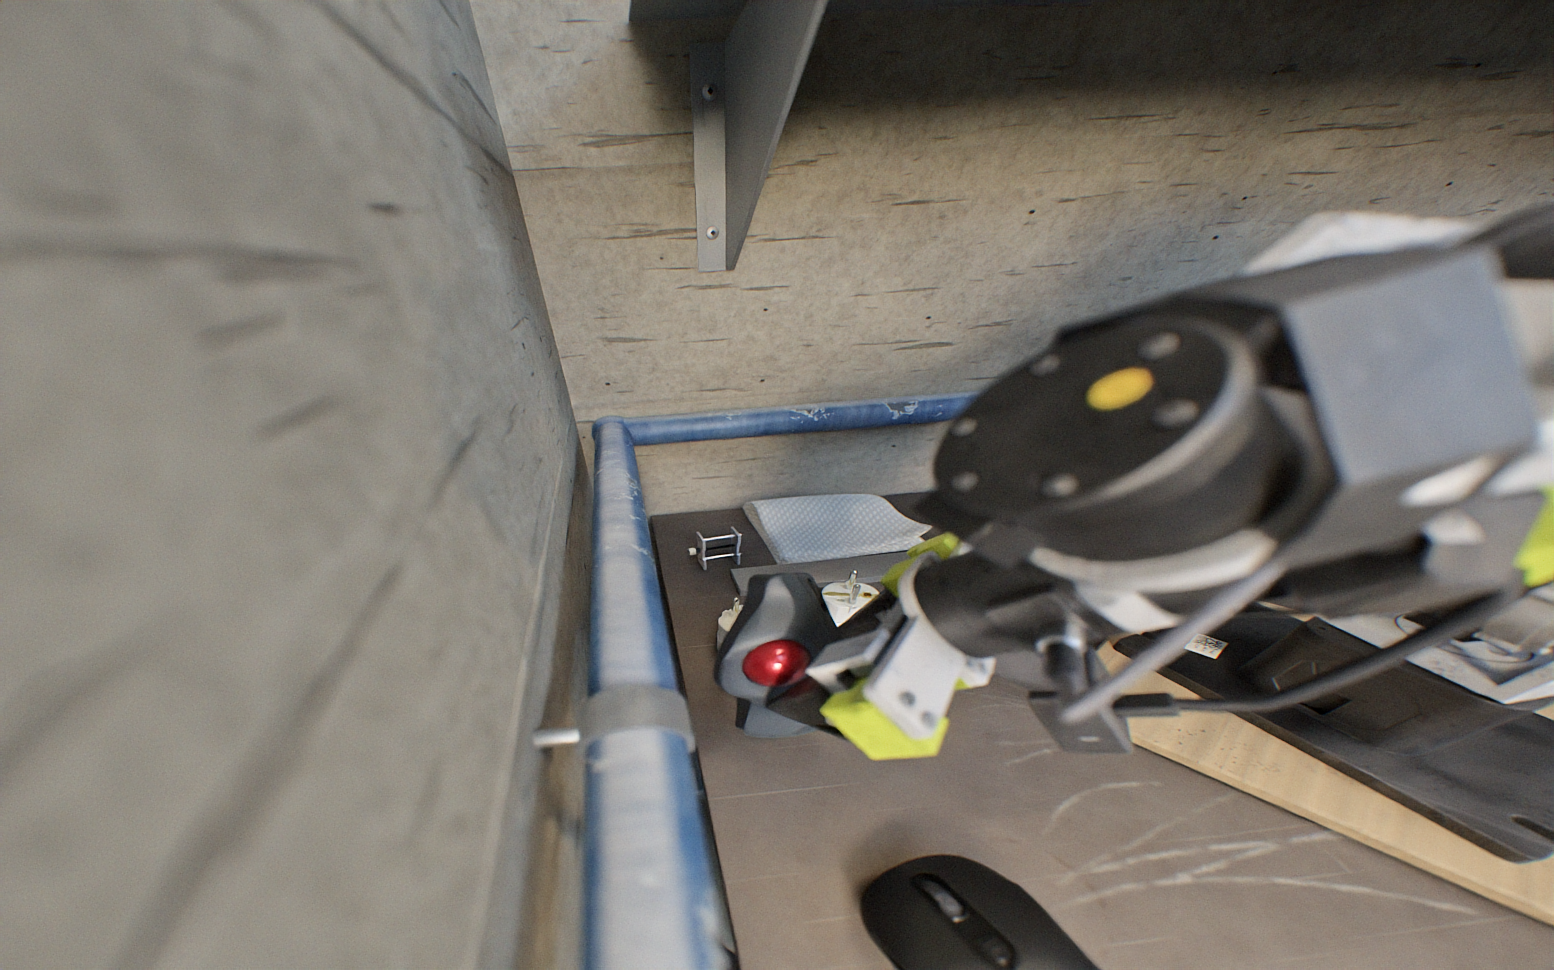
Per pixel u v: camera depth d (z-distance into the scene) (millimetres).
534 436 273
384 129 134
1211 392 88
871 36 324
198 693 55
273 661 66
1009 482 113
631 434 471
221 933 53
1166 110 367
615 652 195
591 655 205
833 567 456
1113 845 245
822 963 212
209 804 54
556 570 272
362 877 77
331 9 115
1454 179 418
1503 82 373
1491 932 208
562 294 418
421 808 96
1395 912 216
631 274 412
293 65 95
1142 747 290
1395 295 83
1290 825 249
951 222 407
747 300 436
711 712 330
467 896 109
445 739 111
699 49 319
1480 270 81
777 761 296
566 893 187
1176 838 247
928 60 335
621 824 136
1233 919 217
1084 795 268
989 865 241
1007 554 125
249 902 57
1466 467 87
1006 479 113
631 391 487
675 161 362
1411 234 121
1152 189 403
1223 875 232
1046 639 151
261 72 85
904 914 205
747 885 239
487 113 295
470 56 272
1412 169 410
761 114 276
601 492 334
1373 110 378
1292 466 103
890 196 390
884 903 212
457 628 128
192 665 55
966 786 276
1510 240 110
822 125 355
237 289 71
